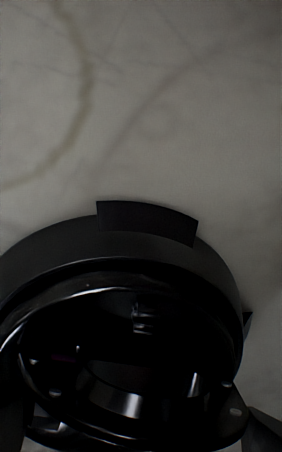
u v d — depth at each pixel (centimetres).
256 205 21.0
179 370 19.4
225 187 20.5
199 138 19.5
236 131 19.5
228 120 19.3
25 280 19.2
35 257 19.6
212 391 19.9
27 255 19.8
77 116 18.7
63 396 17.4
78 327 19.2
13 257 20.1
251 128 19.5
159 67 18.2
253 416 18.5
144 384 19.5
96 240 19.4
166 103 18.8
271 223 21.4
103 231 19.7
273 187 20.7
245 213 21.1
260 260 22.1
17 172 19.5
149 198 20.4
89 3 17.1
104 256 19.0
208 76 18.5
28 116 18.6
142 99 18.7
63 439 21.8
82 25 17.4
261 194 20.8
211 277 20.1
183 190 20.4
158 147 19.5
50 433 21.6
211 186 20.4
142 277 19.1
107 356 19.9
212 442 16.8
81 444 22.0
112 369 19.0
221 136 19.6
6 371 19.9
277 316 23.6
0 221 20.3
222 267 21.2
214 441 16.8
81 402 17.3
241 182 20.5
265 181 20.5
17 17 17.0
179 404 17.4
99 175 19.8
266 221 21.3
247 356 24.5
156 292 18.9
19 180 19.6
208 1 17.4
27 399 18.9
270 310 23.4
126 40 17.7
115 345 19.7
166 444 16.3
